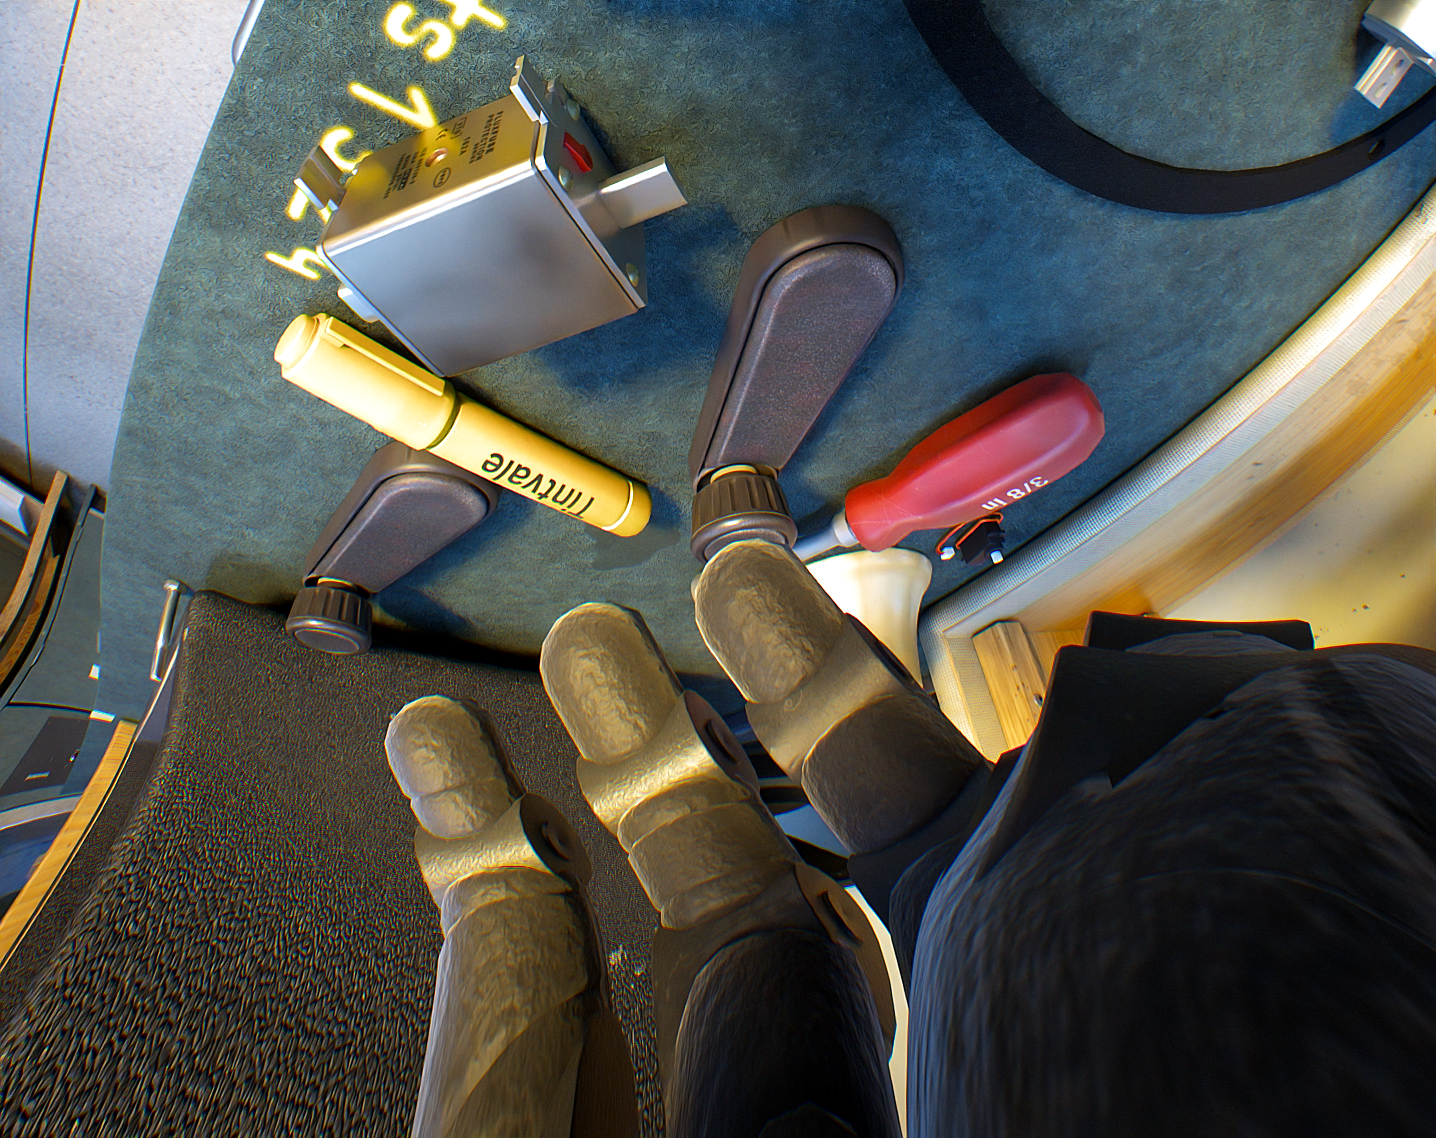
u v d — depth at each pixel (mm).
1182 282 214
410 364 169
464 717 65
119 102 1076
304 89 140
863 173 171
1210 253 209
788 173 167
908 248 185
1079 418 196
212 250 156
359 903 132
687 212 169
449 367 141
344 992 121
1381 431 302
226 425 186
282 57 136
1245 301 227
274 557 225
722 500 191
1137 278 208
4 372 1343
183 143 1129
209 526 213
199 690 165
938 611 304
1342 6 171
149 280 1255
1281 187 196
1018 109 165
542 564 241
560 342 184
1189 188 188
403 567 209
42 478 1567
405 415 166
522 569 242
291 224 155
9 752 931
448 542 204
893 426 225
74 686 1048
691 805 56
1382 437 309
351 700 201
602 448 209
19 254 1188
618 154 158
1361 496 352
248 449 192
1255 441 253
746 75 153
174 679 165
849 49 154
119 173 1137
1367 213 219
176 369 173
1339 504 363
